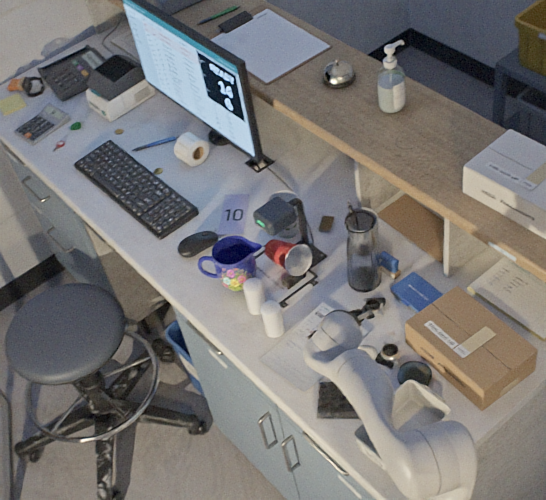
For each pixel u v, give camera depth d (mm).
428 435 1137
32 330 2530
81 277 3184
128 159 2447
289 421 2045
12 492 2819
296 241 2174
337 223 2197
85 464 2858
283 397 1868
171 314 3243
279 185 2322
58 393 3070
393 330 1947
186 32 2144
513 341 1789
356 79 2198
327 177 2317
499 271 2002
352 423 1801
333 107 2134
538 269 1709
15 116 2706
